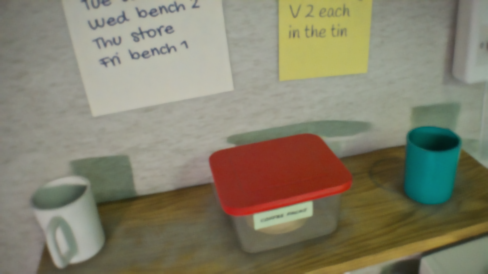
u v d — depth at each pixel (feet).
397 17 2.207
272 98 2.197
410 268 3.035
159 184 2.215
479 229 1.868
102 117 1.994
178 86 2.029
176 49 1.957
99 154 2.061
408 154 1.986
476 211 1.934
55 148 1.987
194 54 1.990
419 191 1.990
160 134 2.109
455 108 2.553
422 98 2.455
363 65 2.254
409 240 1.797
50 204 1.813
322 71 2.203
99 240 1.807
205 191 2.215
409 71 2.358
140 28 1.875
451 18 2.298
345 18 2.122
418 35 2.283
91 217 1.747
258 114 2.211
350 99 2.325
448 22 2.303
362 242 1.808
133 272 1.700
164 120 2.086
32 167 1.989
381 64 2.292
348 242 1.814
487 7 2.129
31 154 1.964
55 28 1.780
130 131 2.060
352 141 2.438
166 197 2.179
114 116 2.008
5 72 1.786
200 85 2.057
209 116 2.142
